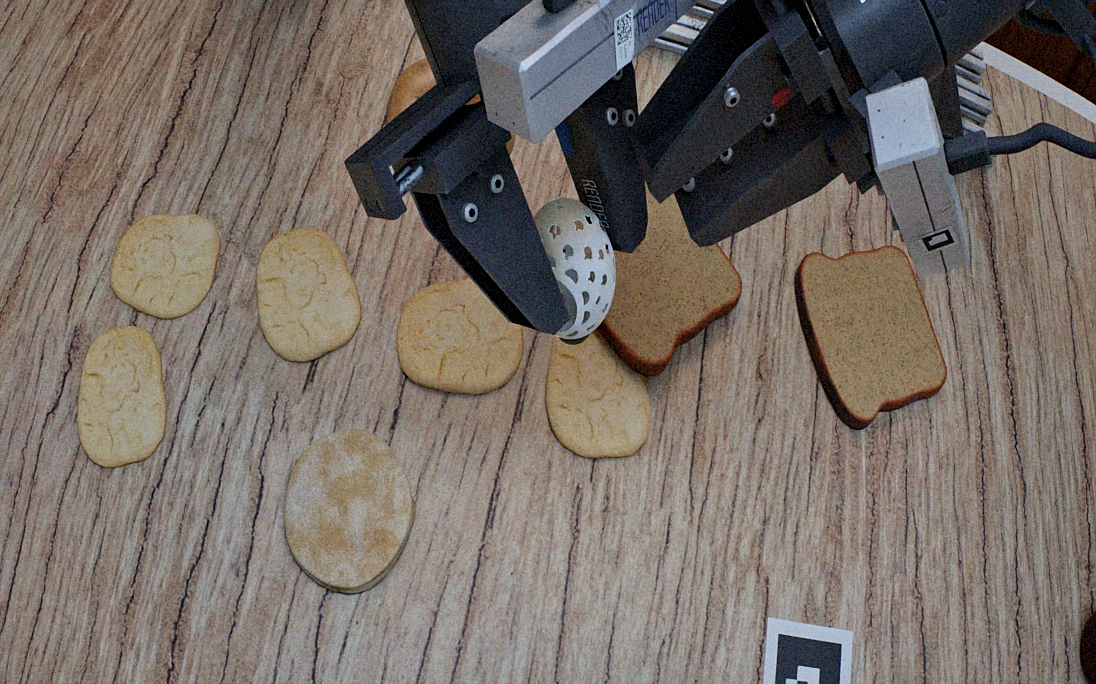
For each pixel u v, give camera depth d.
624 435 0.565
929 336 0.611
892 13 0.307
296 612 0.506
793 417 0.588
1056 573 0.557
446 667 0.503
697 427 0.579
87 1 0.685
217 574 0.509
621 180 0.383
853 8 0.314
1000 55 0.772
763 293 0.624
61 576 0.493
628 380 0.580
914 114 0.272
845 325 0.606
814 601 0.538
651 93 0.687
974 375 0.616
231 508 0.527
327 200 0.621
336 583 0.504
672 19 0.309
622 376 0.581
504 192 0.346
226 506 0.527
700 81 0.347
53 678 0.466
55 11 0.679
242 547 0.518
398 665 0.501
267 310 0.574
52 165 0.613
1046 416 0.609
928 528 0.564
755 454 0.575
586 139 0.374
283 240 0.597
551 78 0.275
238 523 0.523
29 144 0.620
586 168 0.385
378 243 0.610
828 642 0.528
